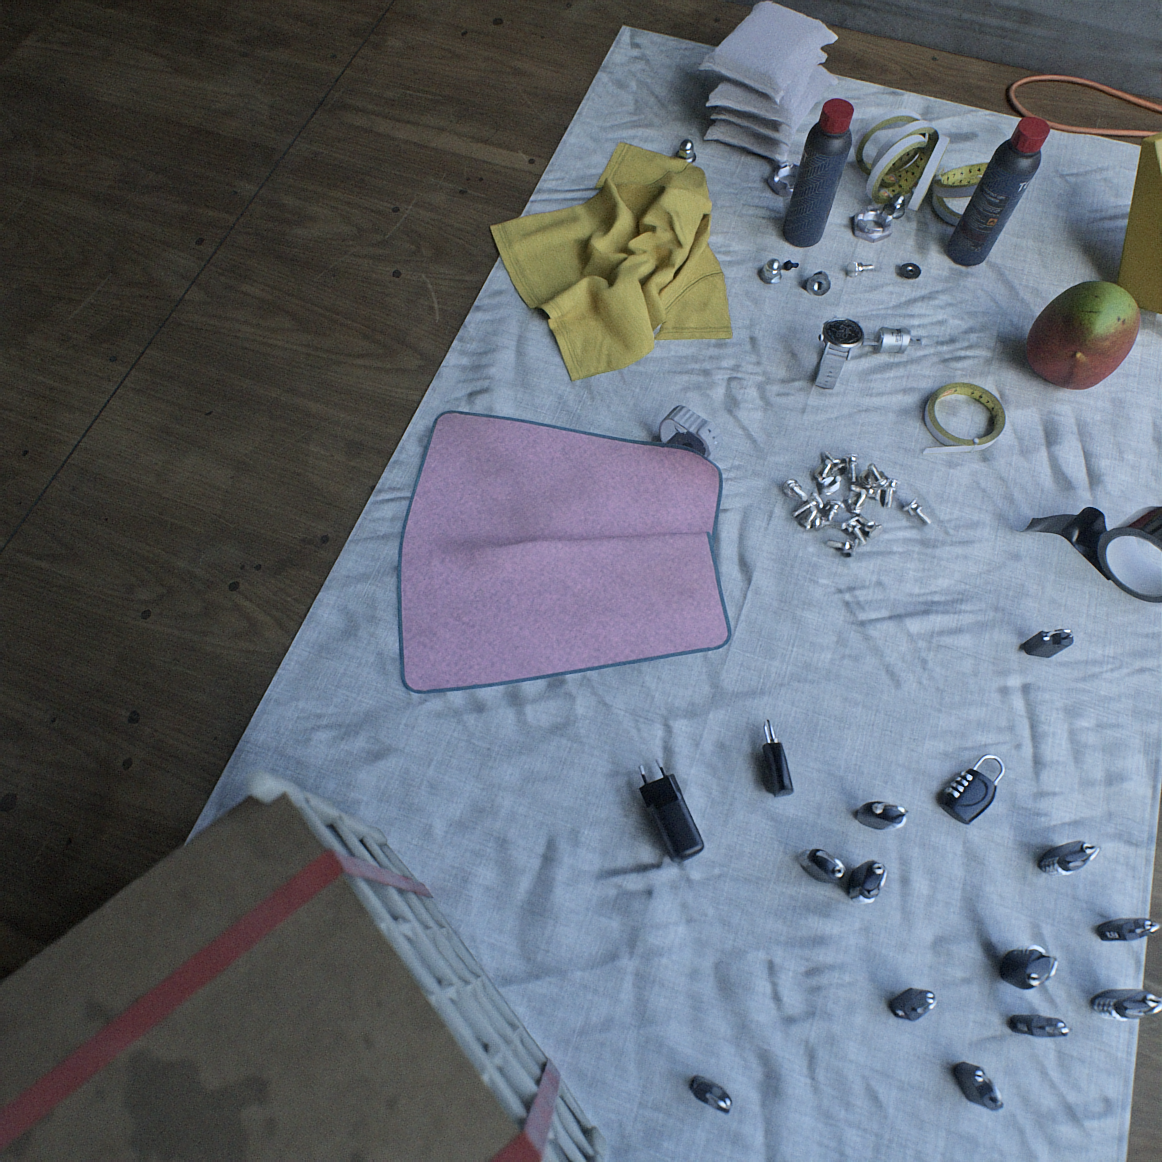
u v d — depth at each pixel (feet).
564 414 3.131
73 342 3.286
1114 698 2.687
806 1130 2.224
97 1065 1.437
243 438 3.105
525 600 2.828
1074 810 2.549
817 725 2.657
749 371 3.205
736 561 2.887
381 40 3.992
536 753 2.626
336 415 3.143
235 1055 1.445
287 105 3.817
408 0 4.110
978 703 2.683
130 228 3.523
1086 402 3.141
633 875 2.481
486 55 3.946
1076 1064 2.281
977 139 3.697
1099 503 2.970
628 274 3.178
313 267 3.432
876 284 3.372
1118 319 2.782
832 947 2.400
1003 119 3.746
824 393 3.163
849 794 2.571
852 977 2.369
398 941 1.620
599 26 4.025
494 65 3.918
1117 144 3.680
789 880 2.473
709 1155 2.203
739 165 3.641
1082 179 3.597
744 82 3.394
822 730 2.651
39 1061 1.443
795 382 3.184
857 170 3.625
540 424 3.109
